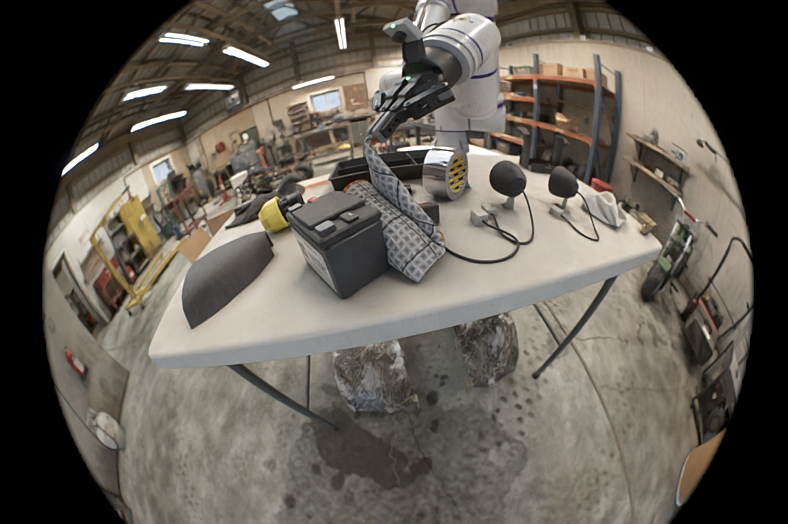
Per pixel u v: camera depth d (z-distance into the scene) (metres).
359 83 4.334
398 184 0.231
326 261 0.199
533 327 0.989
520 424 0.689
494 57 0.198
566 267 0.237
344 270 0.214
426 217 0.248
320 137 5.351
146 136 1.932
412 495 0.565
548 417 0.676
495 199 0.384
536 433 0.645
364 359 0.818
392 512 0.520
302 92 4.164
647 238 0.273
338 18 1.618
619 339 0.811
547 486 0.474
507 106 2.989
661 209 0.994
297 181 2.496
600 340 0.846
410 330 0.236
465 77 0.206
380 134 0.210
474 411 0.767
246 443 0.698
